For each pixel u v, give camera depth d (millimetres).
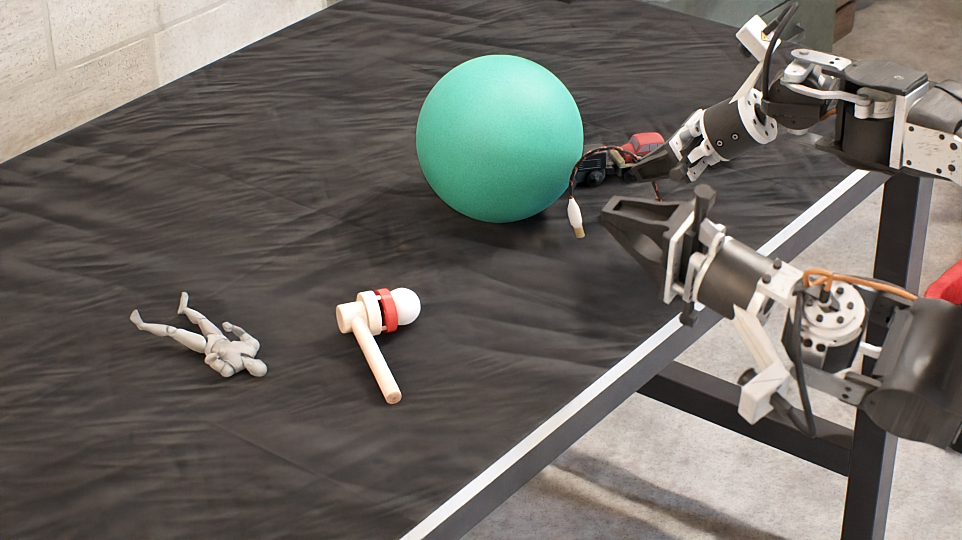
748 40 1757
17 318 1842
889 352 1360
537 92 1912
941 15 4466
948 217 3602
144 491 1600
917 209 2345
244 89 2301
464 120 1900
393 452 1647
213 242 1972
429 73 2339
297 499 1589
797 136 1794
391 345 1798
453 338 1808
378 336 1812
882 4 4526
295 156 2143
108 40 2949
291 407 1708
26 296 1878
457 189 1928
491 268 1923
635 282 1898
